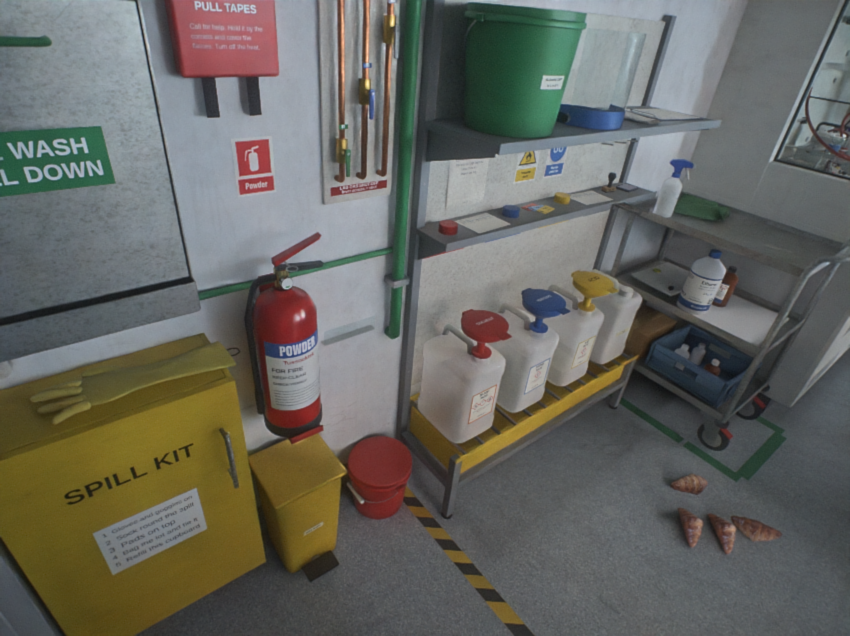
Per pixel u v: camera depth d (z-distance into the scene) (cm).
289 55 96.0
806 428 221.8
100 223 80.6
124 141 77.2
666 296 206.3
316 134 107.2
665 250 235.3
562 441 203.1
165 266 90.5
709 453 203.9
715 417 195.3
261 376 117.0
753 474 195.8
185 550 114.6
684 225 184.1
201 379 99.6
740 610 148.8
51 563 94.0
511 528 166.9
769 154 196.8
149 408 91.7
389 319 149.7
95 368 97.2
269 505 133.8
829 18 171.0
